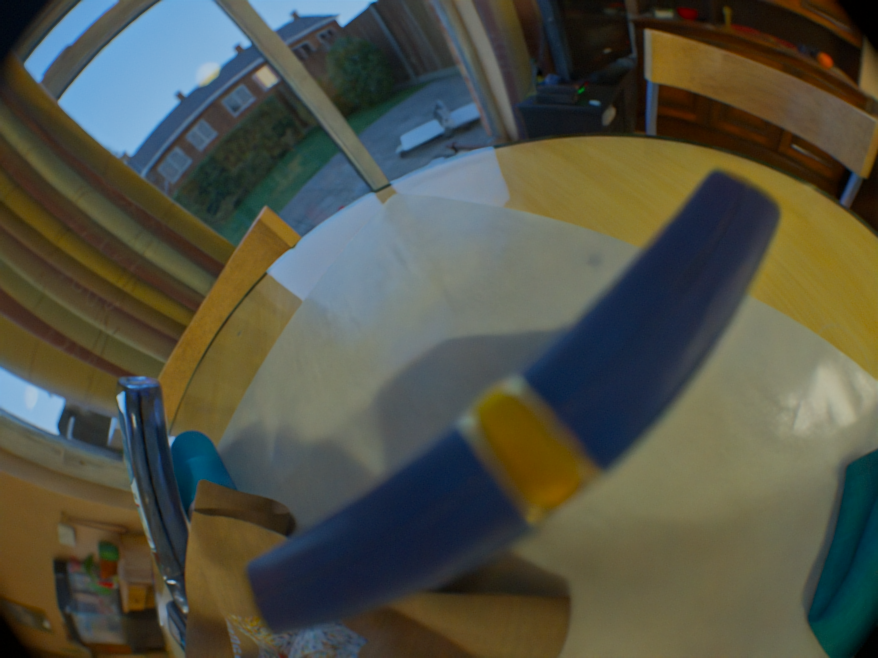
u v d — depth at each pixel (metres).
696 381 0.093
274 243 0.410
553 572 0.087
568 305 0.139
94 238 0.273
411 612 0.079
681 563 0.063
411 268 0.202
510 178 0.215
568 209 0.175
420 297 0.185
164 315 0.507
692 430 0.087
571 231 0.157
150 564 0.548
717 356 0.092
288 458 0.176
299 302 0.269
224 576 0.088
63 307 0.276
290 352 0.226
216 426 0.257
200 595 0.095
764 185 0.103
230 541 0.094
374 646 0.077
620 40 0.644
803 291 0.074
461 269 0.181
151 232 0.422
